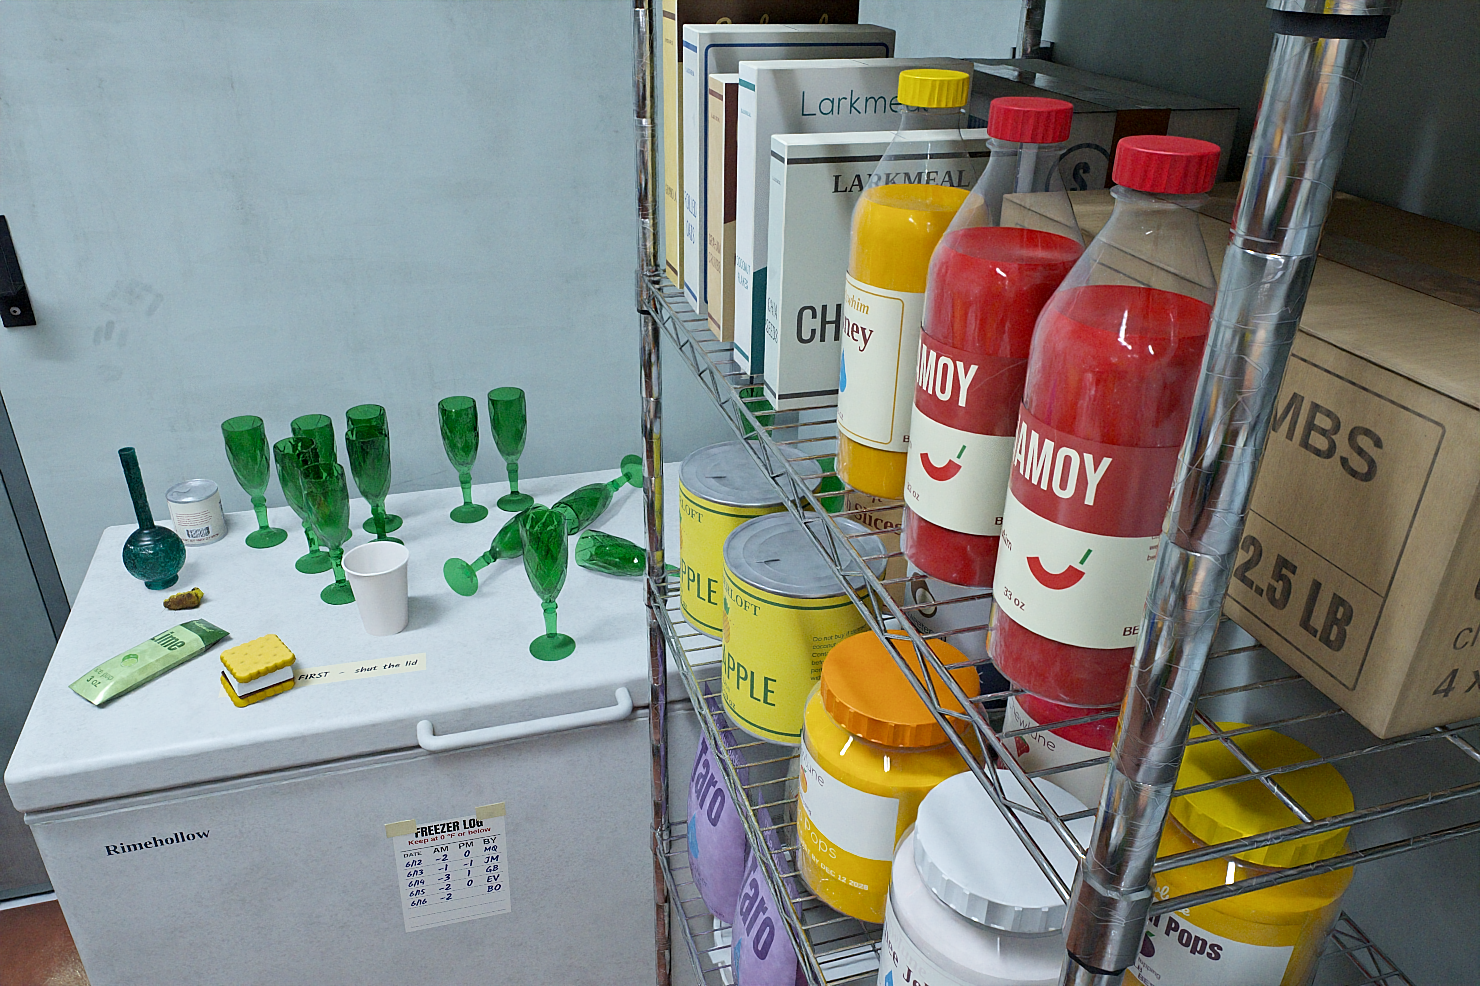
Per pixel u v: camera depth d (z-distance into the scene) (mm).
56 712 1397
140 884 1425
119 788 1345
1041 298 549
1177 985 778
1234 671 1056
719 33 938
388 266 1838
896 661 621
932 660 575
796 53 962
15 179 1626
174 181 1688
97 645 1524
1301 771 770
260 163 1711
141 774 1345
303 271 1802
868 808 834
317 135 1716
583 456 2102
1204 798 744
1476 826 513
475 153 1796
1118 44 1109
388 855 1521
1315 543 544
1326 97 297
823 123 839
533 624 1589
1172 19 1029
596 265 1940
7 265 1629
